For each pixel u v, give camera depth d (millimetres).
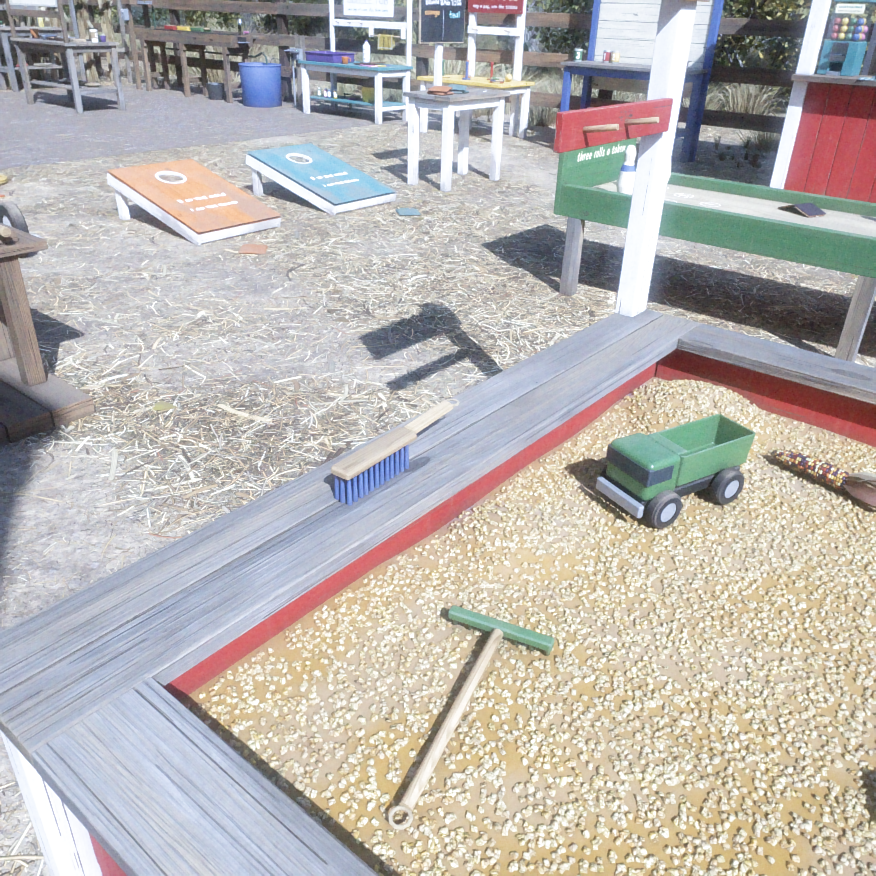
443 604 1213
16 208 3927
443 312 3528
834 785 943
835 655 1142
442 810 906
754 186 3706
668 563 1322
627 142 3962
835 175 5209
